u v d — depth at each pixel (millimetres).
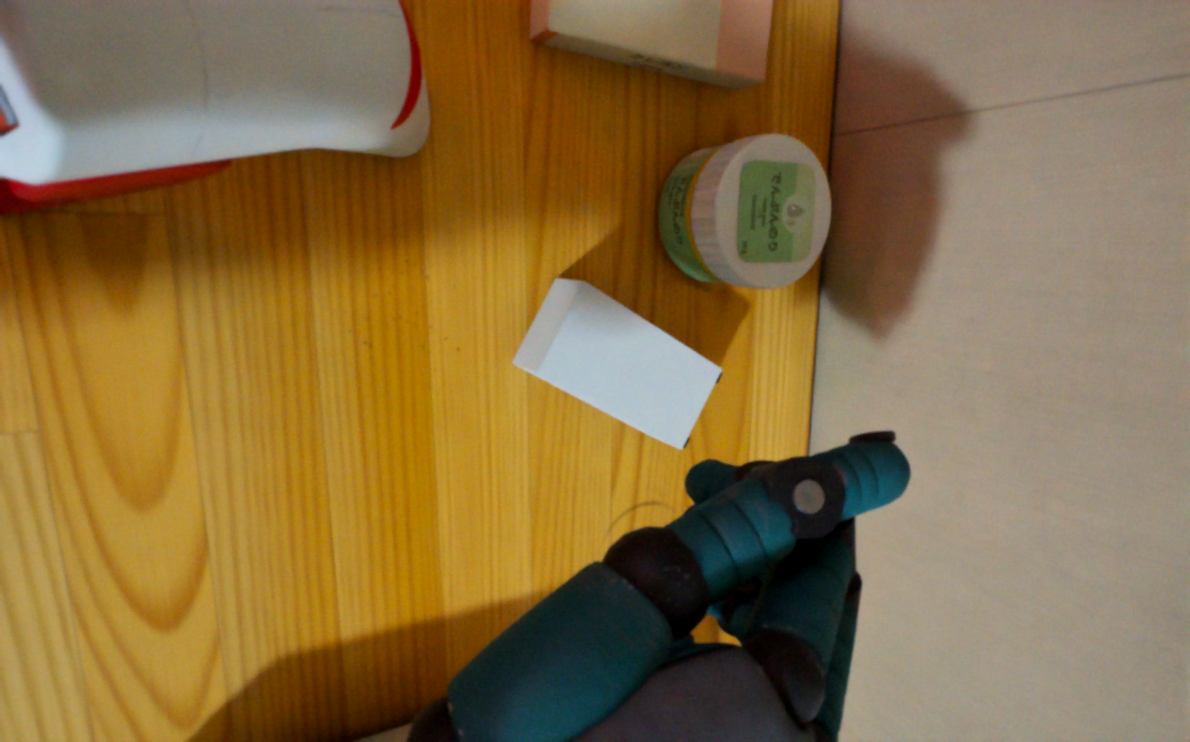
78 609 215
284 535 241
